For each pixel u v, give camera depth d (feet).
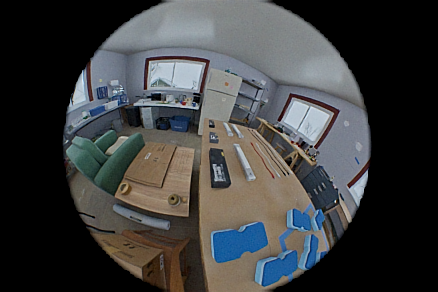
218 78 4.001
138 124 5.313
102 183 0.551
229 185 0.748
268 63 3.422
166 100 5.373
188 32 1.624
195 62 4.641
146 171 1.706
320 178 1.623
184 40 2.394
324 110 2.216
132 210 1.377
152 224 1.276
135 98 5.118
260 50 2.399
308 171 3.427
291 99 5.082
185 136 6.142
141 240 0.440
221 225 0.464
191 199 2.720
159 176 1.767
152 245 0.475
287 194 0.806
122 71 2.348
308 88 2.976
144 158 1.987
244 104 7.732
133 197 1.071
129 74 3.178
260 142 2.039
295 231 0.338
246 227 0.397
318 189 1.557
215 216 0.522
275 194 0.796
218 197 0.676
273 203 0.685
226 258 0.194
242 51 3.187
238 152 1.267
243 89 6.653
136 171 1.551
